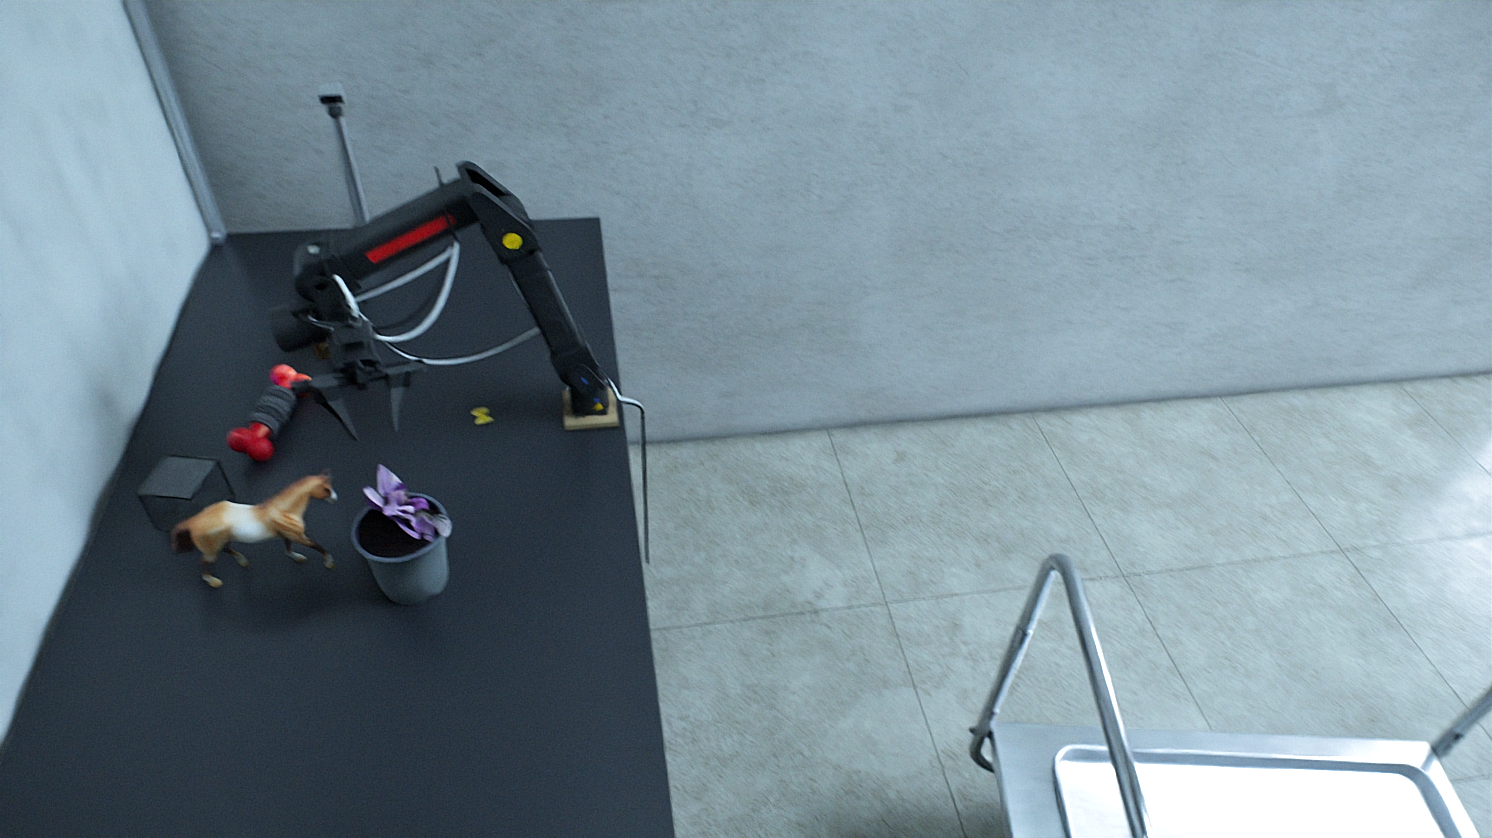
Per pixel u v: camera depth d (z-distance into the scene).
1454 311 2.821
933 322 2.498
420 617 1.299
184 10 1.704
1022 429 2.730
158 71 1.705
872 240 2.292
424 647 1.266
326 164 1.936
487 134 1.952
